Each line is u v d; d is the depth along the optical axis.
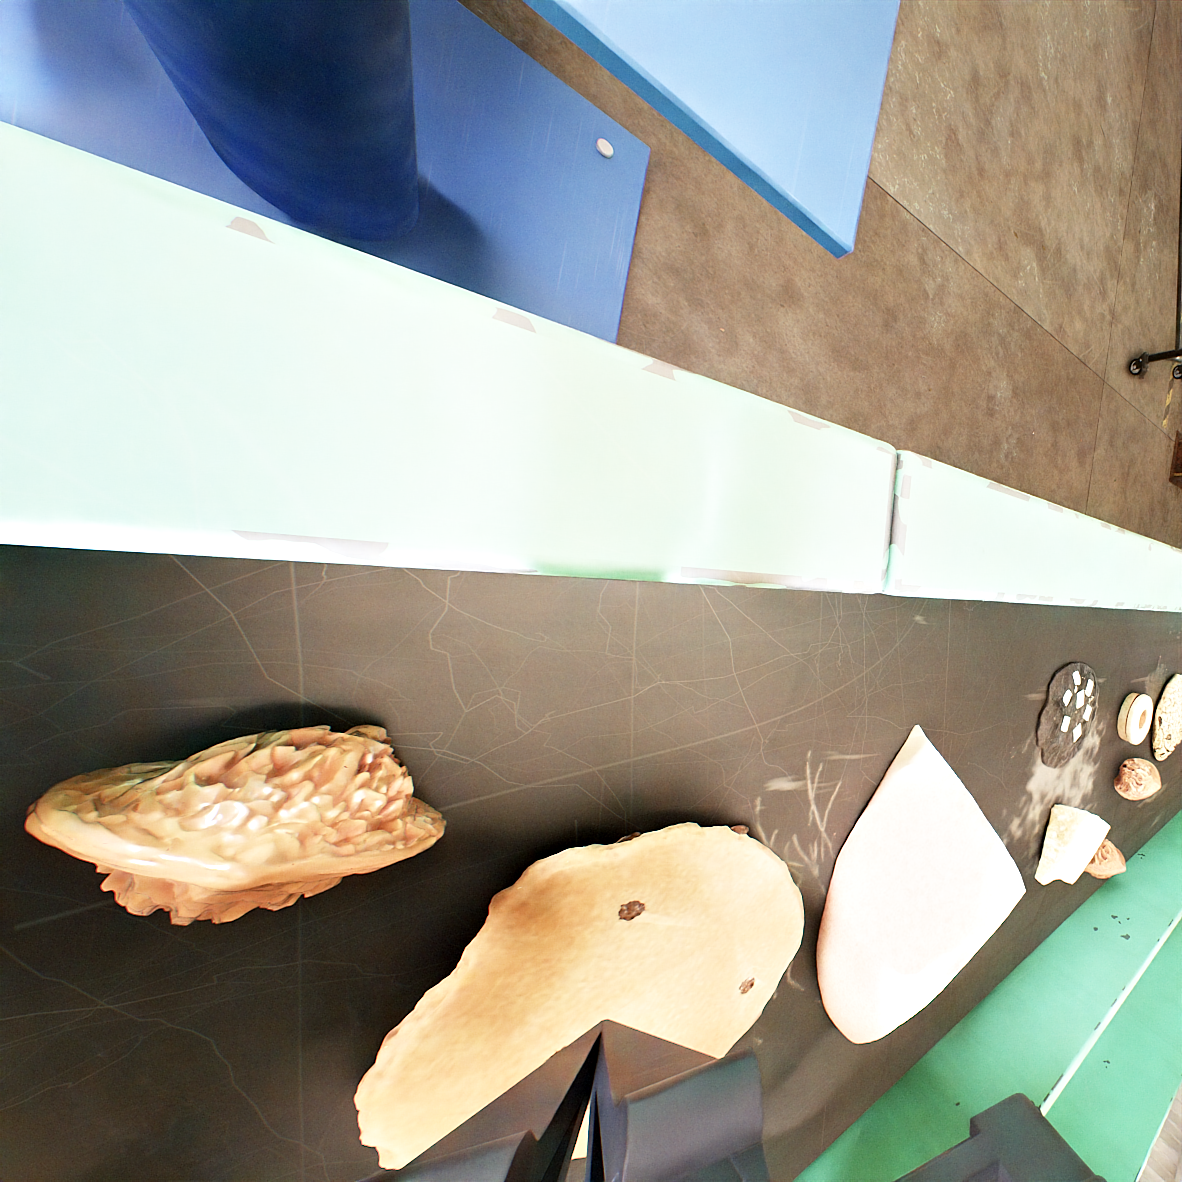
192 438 0.059
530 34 0.637
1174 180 2.042
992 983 0.355
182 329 0.058
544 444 0.083
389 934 0.118
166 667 0.091
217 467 0.061
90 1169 0.093
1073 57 1.441
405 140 0.444
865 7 0.182
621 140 0.713
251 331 0.061
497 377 0.078
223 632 0.094
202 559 0.092
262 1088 0.107
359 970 0.115
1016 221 1.374
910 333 1.166
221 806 0.079
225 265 0.059
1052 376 1.624
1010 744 0.320
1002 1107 0.091
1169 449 2.479
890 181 1.061
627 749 0.151
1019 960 0.383
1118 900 0.485
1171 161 1.995
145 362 0.056
